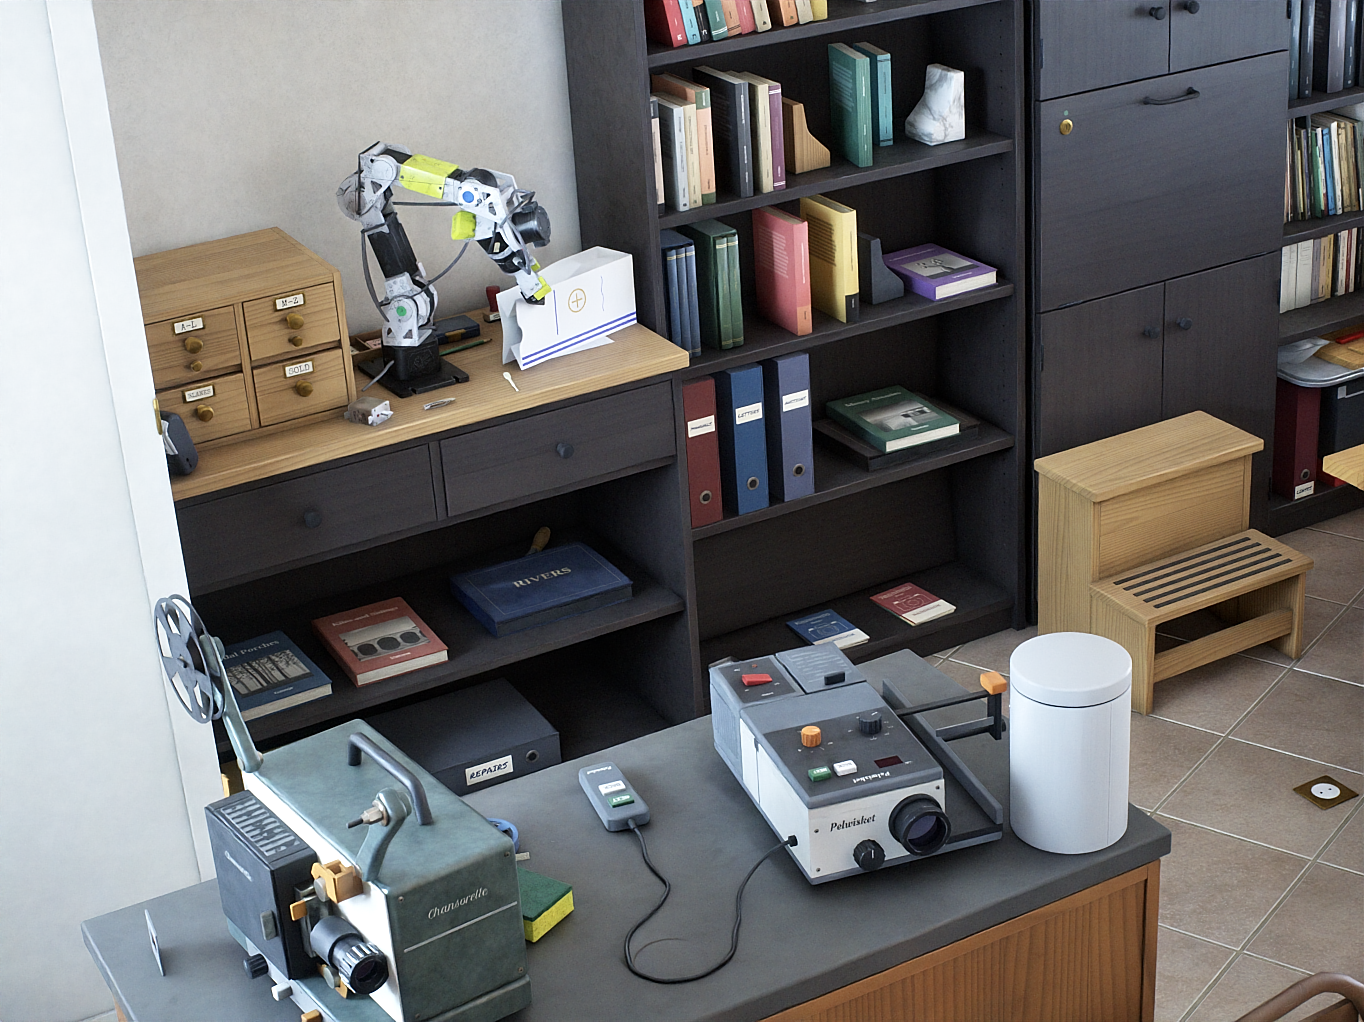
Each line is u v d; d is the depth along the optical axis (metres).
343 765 2.222
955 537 4.831
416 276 3.823
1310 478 5.004
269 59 3.830
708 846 2.413
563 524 4.405
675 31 3.871
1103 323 4.507
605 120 3.996
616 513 4.276
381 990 2.101
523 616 4.032
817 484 4.381
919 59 4.433
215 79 3.796
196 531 3.580
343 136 3.943
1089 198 4.380
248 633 4.096
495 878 2.085
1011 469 4.577
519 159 4.123
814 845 2.292
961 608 4.649
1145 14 4.292
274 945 2.163
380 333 4.037
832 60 4.196
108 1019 3.598
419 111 3.996
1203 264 4.584
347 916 2.116
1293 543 4.994
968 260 4.448
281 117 3.876
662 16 3.870
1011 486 4.593
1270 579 4.393
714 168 4.104
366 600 4.186
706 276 4.138
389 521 3.743
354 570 4.217
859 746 2.355
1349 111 4.795
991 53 4.269
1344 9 4.628
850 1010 2.246
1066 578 4.485
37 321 3.161
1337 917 3.740
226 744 3.752
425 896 2.044
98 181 3.126
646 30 3.951
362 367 3.904
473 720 4.234
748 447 4.233
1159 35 4.326
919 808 2.286
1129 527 4.412
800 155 4.142
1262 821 4.014
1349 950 3.656
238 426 3.652
